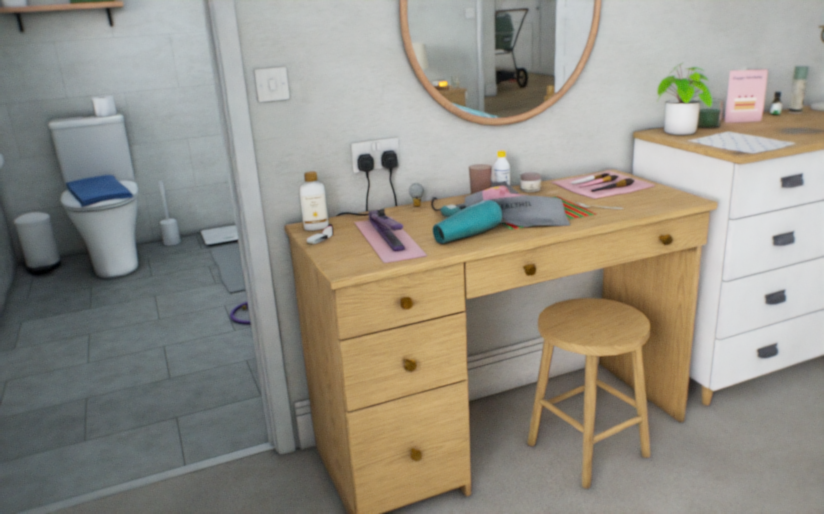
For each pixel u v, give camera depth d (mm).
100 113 3848
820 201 2208
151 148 4155
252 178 1931
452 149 2166
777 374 2549
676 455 2147
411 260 1692
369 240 1833
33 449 2339
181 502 2056
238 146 1891
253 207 1958
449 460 1922
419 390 1807
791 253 2227
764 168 2059
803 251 2248
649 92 2401
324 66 1929
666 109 2309
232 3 1772
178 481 2146
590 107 2323
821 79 2713
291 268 2075
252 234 1983
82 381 2748
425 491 1922
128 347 3001
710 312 2229
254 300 2061
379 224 1915
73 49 3836
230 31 1791
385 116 2045
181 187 4294
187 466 2209
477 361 2449
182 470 2191
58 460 2276
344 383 1710
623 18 2267
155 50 4000
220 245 4186
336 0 1887
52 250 3914
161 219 4305
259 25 1828
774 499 1947
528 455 2182
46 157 3947
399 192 2140
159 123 4129
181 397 2601
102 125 3844
